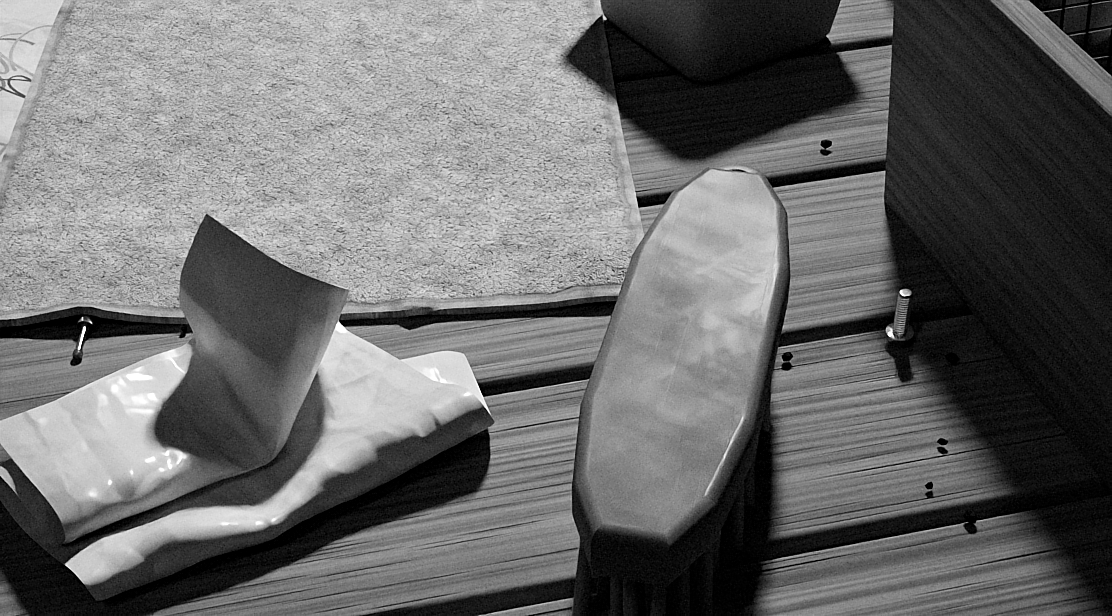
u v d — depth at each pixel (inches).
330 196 28.10
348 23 32.95
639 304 21.66
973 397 23.94
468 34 32.48
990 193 24.09
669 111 30.35
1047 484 22.50
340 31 32.69
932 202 26.07
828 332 25.41
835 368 24.51
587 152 29.02
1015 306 24.01
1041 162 22.47
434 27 32.74
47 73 31.60
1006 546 21.61
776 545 21.84
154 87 31.09
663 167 28.88
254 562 21.67
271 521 21.59
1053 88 21.79
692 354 20.83
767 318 21.39
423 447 22.40
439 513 22.31
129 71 31.59
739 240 22.74
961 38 24.05
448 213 27.63
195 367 23.89
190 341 24.23
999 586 21.07
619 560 18.63
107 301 25.79
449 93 30.53
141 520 21.94
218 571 21.56
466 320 25.61
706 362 20.70
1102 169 20.99
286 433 22.85
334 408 23.72
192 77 31.38
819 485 22.58
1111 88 21.05
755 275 22.10
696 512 18.68
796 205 27.88
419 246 26.90
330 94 30.78
